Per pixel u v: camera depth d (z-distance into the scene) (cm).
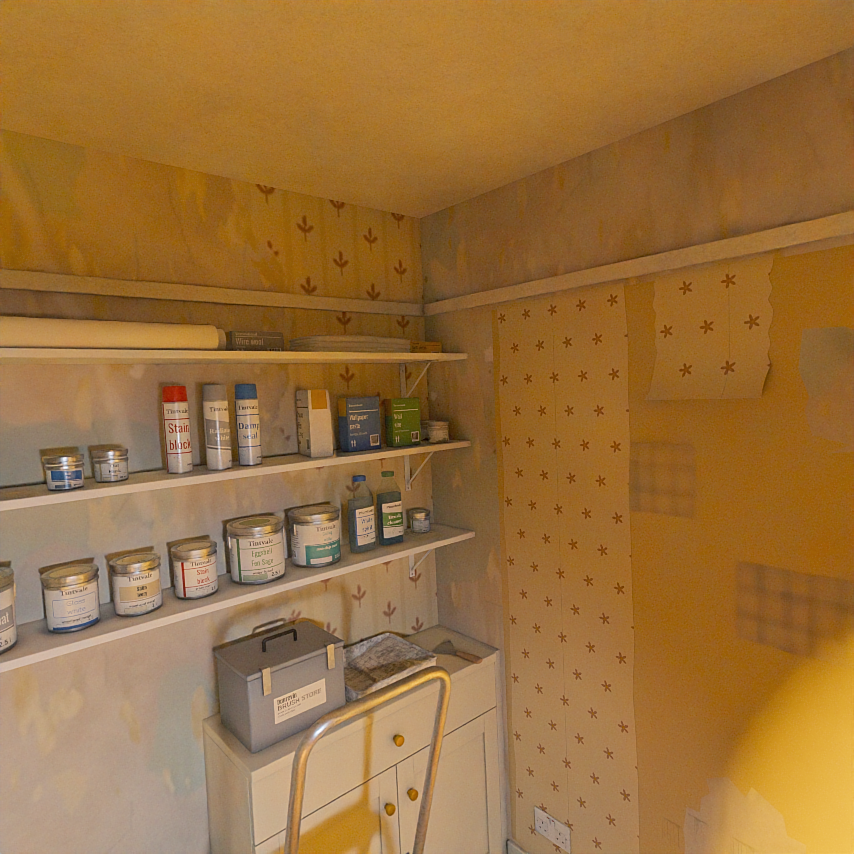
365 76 124.4
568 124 151.6
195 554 156.3
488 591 215.4
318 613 201.7
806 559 136.2
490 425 207.9
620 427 169.2
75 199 151.8
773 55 124.4
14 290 143.9
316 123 144.7
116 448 159.2
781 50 122.7
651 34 114.4
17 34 106.6
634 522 168.3
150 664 166.3
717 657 153.6
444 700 117.5
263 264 185.6
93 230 154.6
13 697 145.8
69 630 138.7
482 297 203.0
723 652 152.3
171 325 145.3
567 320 179.9
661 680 166.1
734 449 146.1
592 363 174.4
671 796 166.8
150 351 141.9
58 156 149.3
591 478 177.9
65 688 152.9
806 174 130.4
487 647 215.1
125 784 163.0
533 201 186.2
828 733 136.0
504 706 213.9
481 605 218.7
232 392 179.9
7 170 142.6
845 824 135.1
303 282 195.0
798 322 133.6
